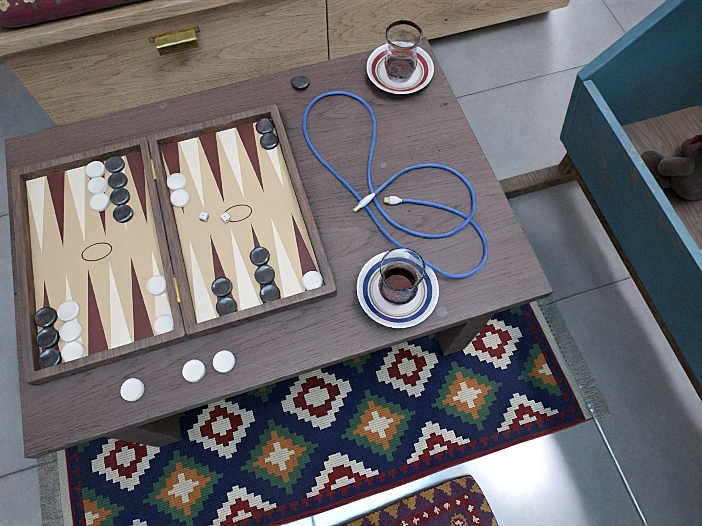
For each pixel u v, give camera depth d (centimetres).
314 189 78.9
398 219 76.9
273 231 75.3
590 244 122.0
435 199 78.3
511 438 104.4
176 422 103.1
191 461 102.7
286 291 71.6
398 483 101.1
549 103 138.6
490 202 78.1
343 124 83.8
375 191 77.5
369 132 83.1
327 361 68.5
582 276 118.8
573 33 148.6
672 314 82.6
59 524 98.4
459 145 82.2
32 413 65.8
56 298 71.2
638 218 81.6
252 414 106.3
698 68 90.2
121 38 111.5
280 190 78.0
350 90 86.5
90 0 101.3
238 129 82.5
